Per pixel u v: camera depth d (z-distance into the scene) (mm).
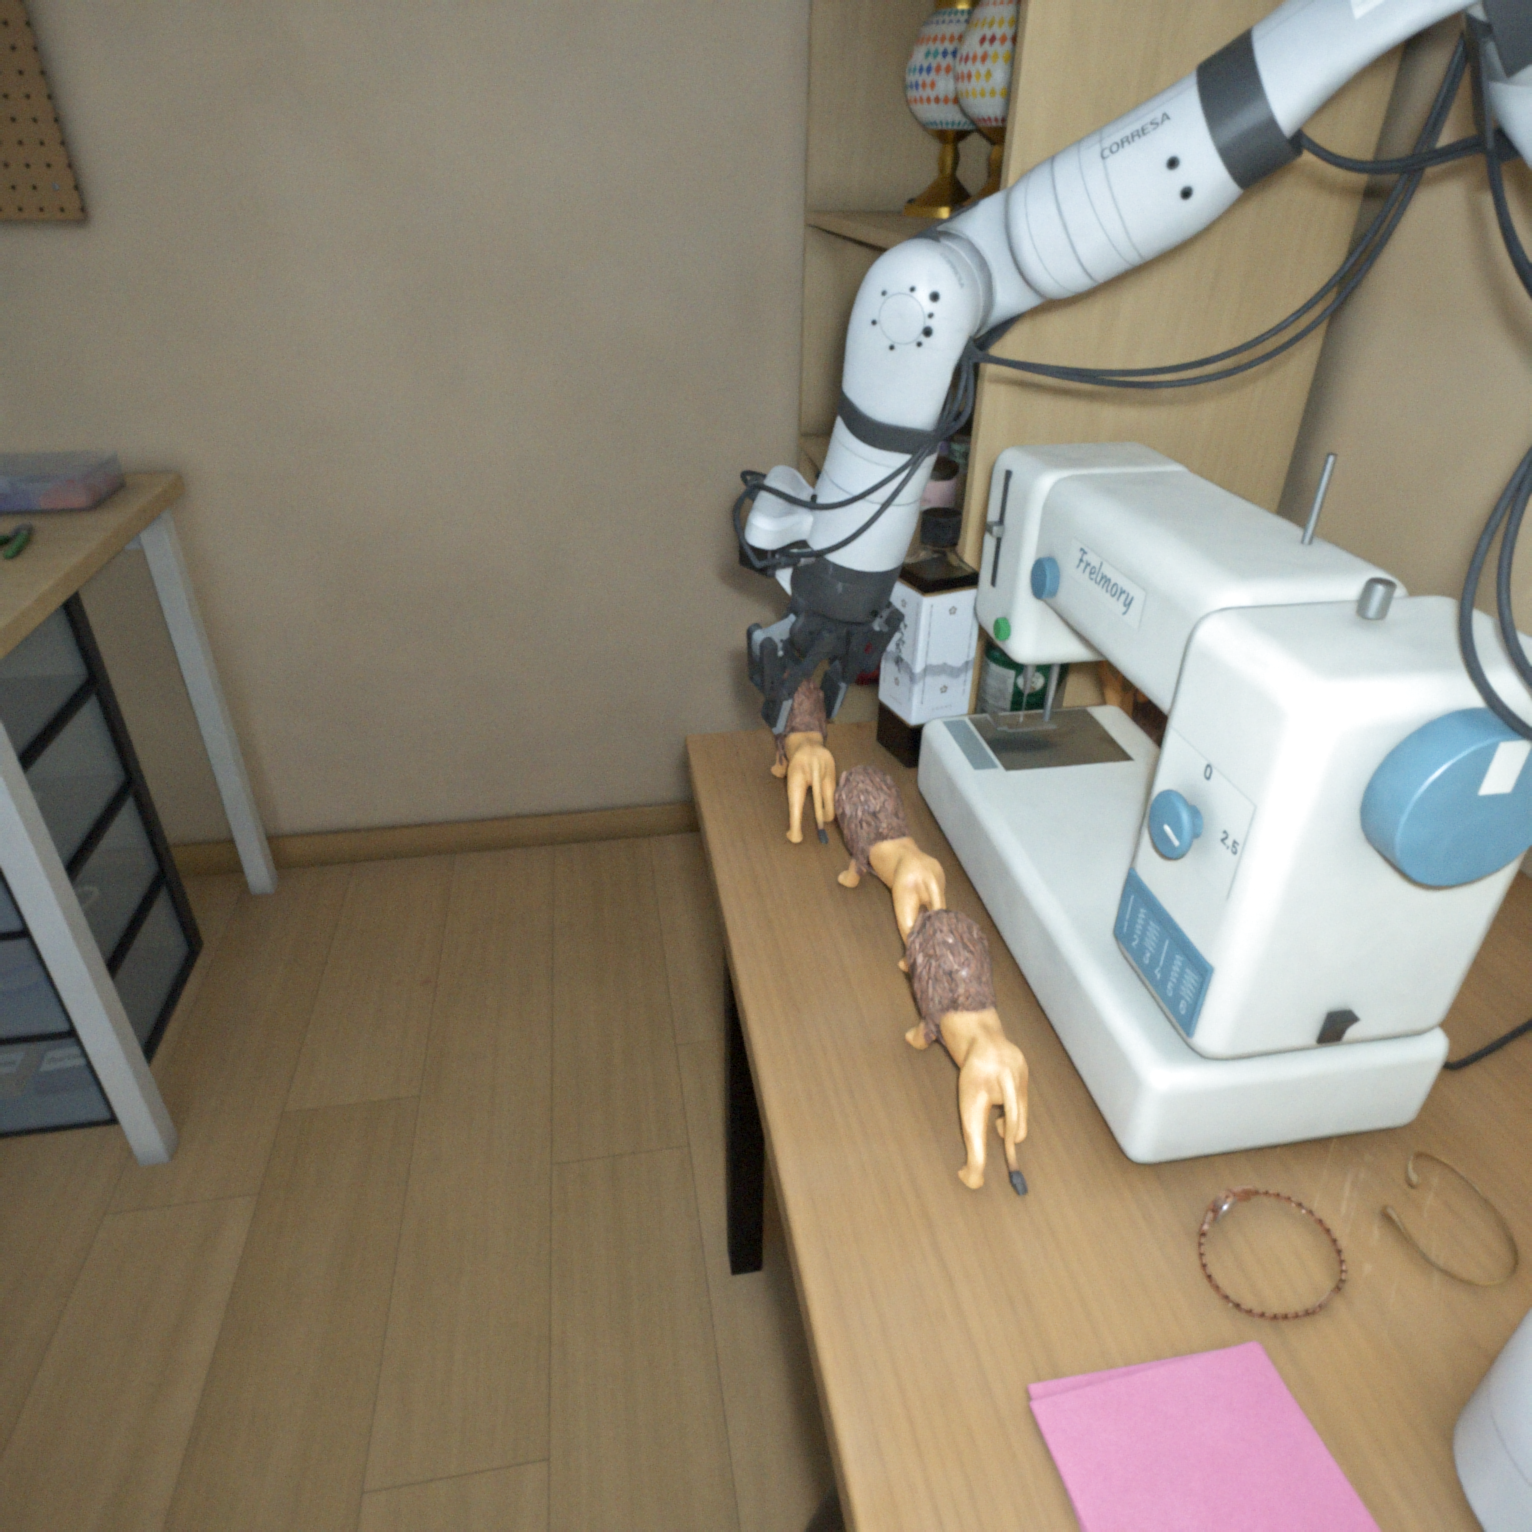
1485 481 797
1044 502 641
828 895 728
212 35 1328
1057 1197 520
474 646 1816
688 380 1649
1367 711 395
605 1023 1630
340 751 1874
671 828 2072
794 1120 559
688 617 1859
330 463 1619
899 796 709
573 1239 1307
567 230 1511
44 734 1343
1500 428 780
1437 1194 524
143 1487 1059
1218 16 782
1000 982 654
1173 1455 412
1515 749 385
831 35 1396
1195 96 484
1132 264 544
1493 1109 572
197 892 1900
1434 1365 450
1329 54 444
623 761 1989
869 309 581
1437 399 835
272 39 1340
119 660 1719
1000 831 673
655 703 1937
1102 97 796
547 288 1546
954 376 1661
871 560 693
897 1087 579
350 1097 1496
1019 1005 637
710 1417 1125
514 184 1470
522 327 1567
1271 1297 476
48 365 1484
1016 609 685
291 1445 1095
